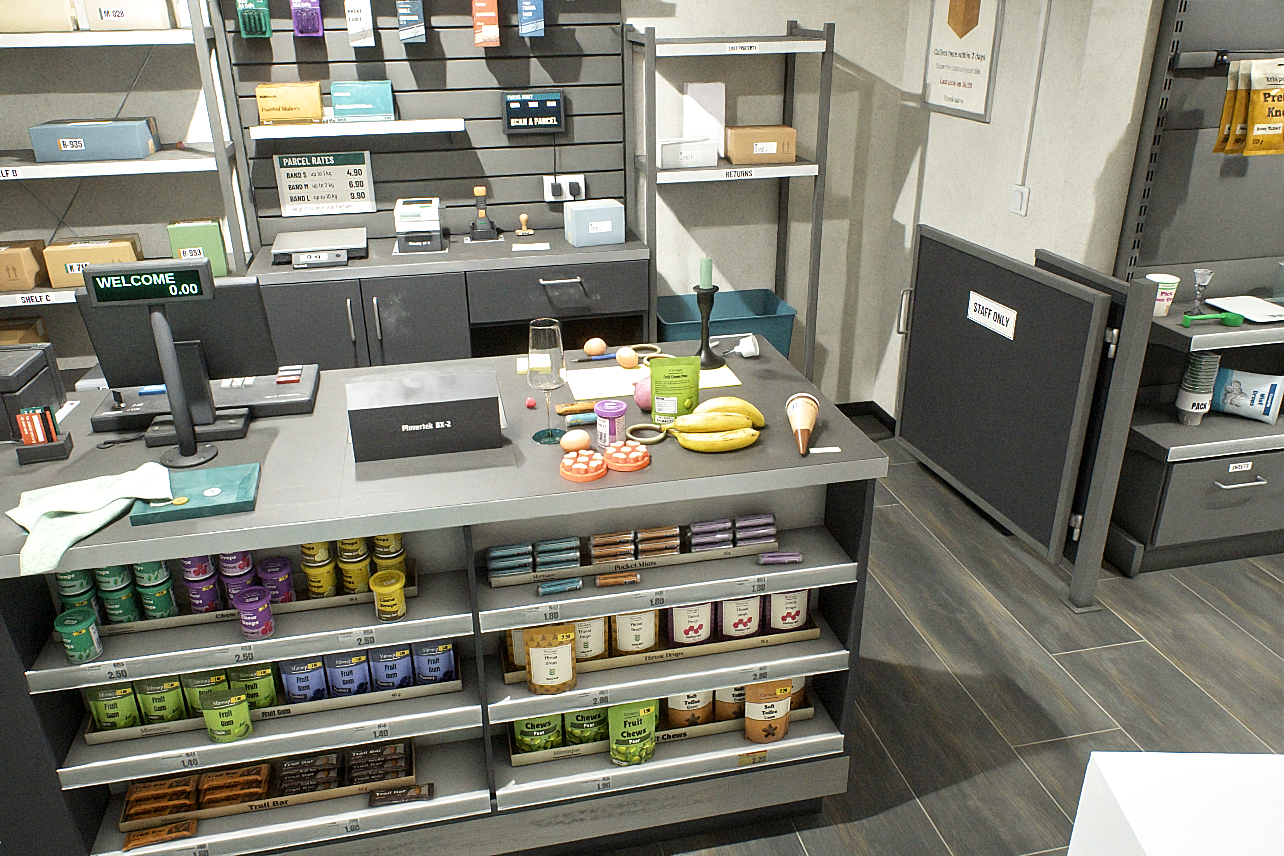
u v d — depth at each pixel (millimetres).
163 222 3391
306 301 3188
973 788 2290
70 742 1791
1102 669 2681
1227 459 2934
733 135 3373
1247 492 3005
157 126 3269
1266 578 3079
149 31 2816
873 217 3942
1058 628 2854
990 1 3110
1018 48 3011
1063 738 2439
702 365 2224
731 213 3810
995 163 3193
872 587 3061
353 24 3116
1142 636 2815
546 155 3553
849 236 3952
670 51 3142
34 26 2795
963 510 3503
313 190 3426
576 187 3561
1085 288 2677
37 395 1957
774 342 3672
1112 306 2677
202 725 1823
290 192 3412
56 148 2926
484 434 1843
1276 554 3206
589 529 1954
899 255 3910
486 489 1706
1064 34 2794
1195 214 2943
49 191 3278
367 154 3417
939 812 2225
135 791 1897
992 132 3192
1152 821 1112
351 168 3424
